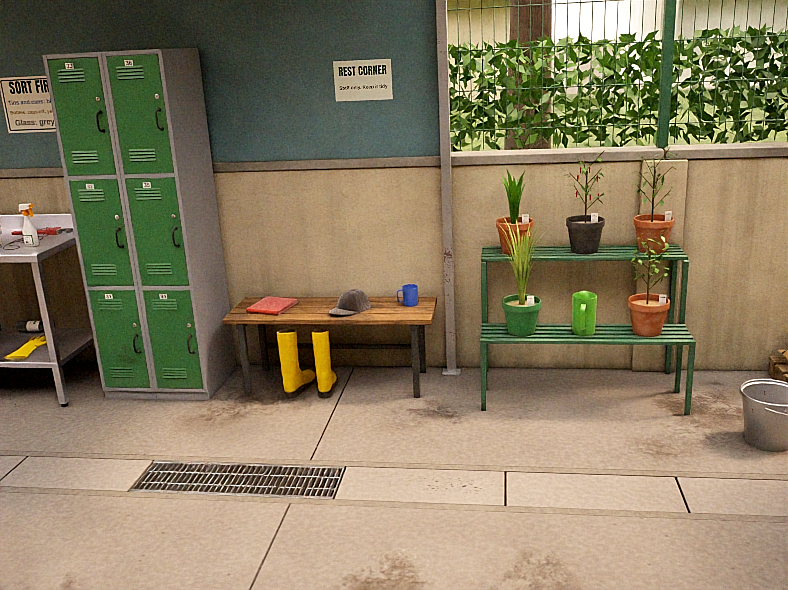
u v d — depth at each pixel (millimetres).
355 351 4376
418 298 4144
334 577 2647
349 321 3878
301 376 4118
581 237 3760
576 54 4137
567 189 3926
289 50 3906
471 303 4189
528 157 3892
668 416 3643
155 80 3558
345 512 3017
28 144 4266
